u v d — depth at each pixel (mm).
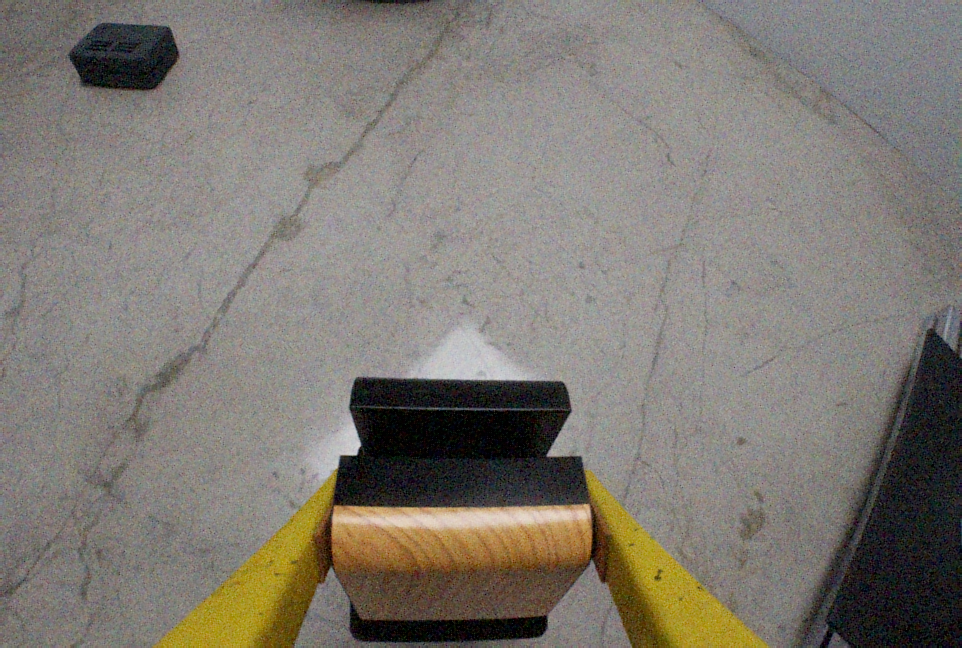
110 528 240
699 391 352
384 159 411
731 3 662
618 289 384
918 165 593
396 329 336
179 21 474
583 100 499
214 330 312
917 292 457
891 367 398
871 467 343
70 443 256
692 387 352
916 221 524
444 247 376
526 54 525
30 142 361
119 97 403
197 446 274
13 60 409
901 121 579
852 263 455
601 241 405
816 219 477
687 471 320
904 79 545
